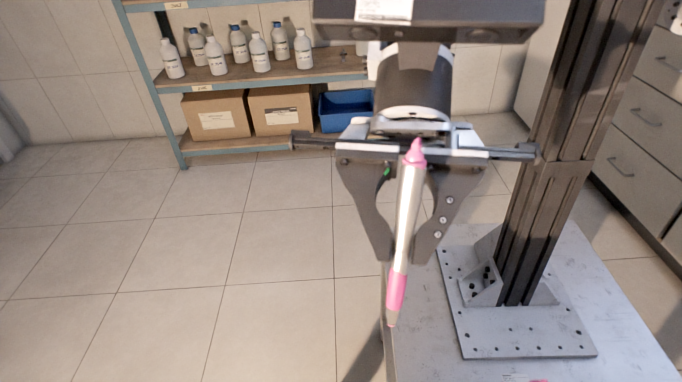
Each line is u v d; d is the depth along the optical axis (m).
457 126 0.261
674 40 1.153
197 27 1.867
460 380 0.602
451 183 0.247
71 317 1.295
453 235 0.846
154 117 2.170
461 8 0.198
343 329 1.200
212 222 1.629
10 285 1.421
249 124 1.922
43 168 2.047
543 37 1.801
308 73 1.670
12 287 1.413
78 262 1.492
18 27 1.836
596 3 0.371
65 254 1.531
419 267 0.782
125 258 1.495
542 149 0.492
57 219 1.706
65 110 2.122
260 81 1.672
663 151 1.219
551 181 0.510
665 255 1.321
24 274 1.460
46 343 1.223
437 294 0.729
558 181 0.501
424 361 0.629
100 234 1.612
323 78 1.674
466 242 0.828
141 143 2.196
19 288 1.407
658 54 1.213
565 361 0.615
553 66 0.455
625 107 1.369
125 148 2.162
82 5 1.785
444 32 0.210
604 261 1.348
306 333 1.197
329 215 1.621
